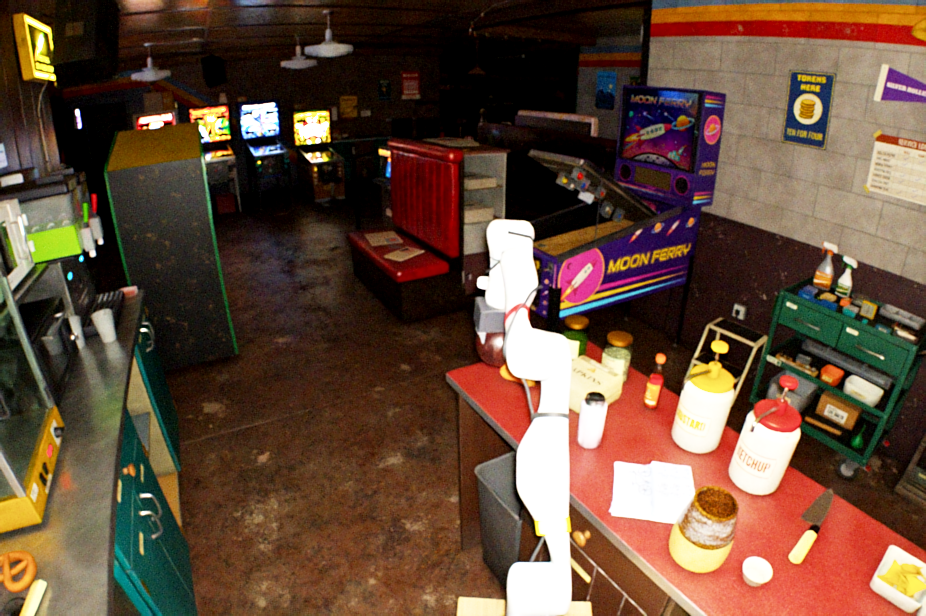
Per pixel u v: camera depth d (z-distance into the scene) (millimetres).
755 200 2920
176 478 2080
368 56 9212
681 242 3212
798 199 2658
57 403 1256
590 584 1138
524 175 5116
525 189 5156
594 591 1129
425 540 2010
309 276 4867
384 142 9639
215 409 2782
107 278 4795
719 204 3168
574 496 1090
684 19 2998
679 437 1234
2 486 840
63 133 6336
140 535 1169
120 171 2501
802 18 2315
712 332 3441
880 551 856
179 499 1974
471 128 13420
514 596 723
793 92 2505
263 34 6108
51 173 1661
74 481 1021
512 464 1824
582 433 1235
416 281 3853
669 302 3750
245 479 2269
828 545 895
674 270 3279
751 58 2674
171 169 2672
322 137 8658
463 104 16737
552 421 845
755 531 958
